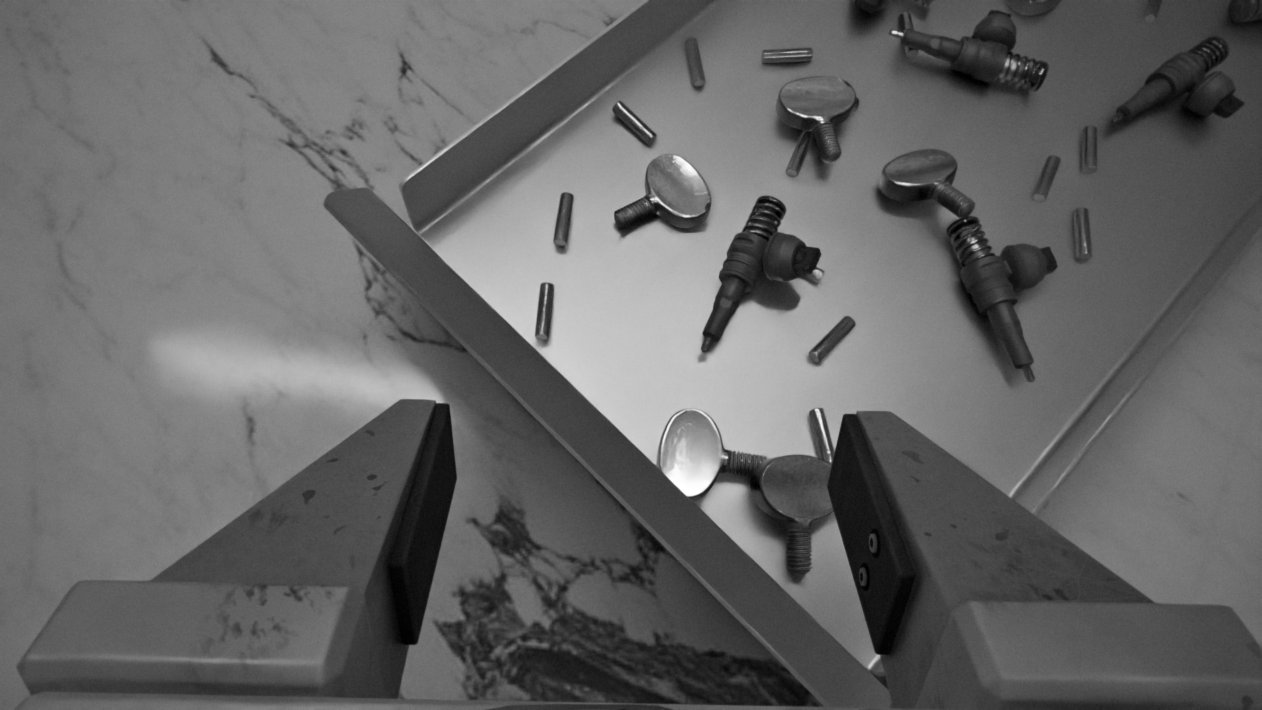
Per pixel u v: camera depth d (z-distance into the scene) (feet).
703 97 0.869
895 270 0.800
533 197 0.815
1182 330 0.703
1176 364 0.778
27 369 0.731
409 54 0.880
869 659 0.664
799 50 0.881
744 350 0.762
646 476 0.597
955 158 0.853
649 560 0.690
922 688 0.314
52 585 0.664
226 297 0.765
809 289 0.788
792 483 0.681
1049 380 0.763
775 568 0.688
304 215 0.801
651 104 0.863
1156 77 0.871
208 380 0.734
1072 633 0.277
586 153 0.837
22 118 0.830
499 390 0.742
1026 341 0.777
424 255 0.660
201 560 0.309
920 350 0.769
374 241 0.640
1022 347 0.743
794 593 0.681
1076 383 0.763
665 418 0.734
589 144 0.841
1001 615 0.283
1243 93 0.901
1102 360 0.772
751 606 0.552
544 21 0.904
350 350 0.750
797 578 0.686
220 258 0.780
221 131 0.834
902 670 0.345
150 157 0.819
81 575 0.668
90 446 0.708
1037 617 0.282
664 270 0.790
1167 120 0.882
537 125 0.826
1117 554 0.708
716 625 0.673
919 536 0.334
